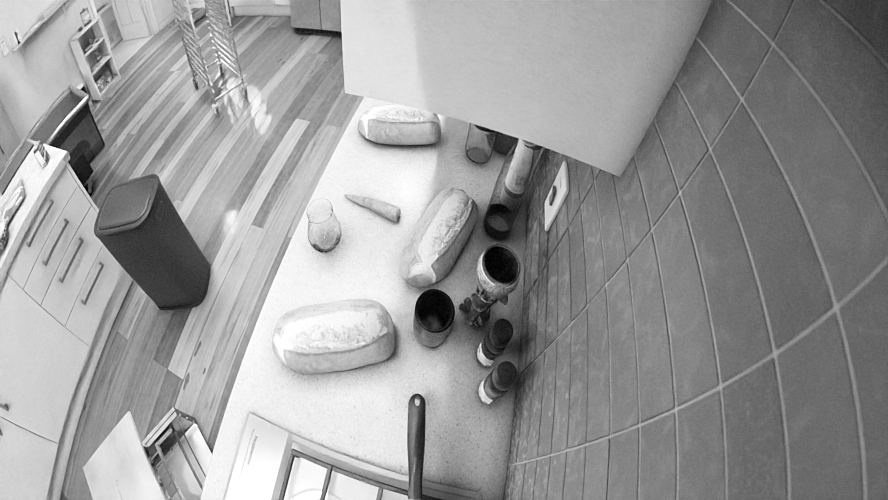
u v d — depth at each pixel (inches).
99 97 91.50
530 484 18.24
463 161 39.12
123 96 94.14
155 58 109.11
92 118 61.01
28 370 26.22
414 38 13.10
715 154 8.28
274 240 71.26
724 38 7.52
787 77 4.83
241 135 86.71
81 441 38.53
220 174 78.67
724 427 6.09
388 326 26.15
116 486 25.77
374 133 36.92
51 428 30.63
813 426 3.24
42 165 29.79
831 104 3.36
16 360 23.29
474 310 26.03
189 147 82.47
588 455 12.89
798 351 4.19
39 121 49.79
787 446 3.83
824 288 3.68
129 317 55.38
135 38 122.03
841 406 2.61
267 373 24.54
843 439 2.33
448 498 21.85
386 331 25.30
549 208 26.78
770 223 5.68
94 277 45.37
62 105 57.96
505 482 22.86
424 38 13.02
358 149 37.98
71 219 37.24
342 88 101.82
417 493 18.84
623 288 13.57
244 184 77.96
